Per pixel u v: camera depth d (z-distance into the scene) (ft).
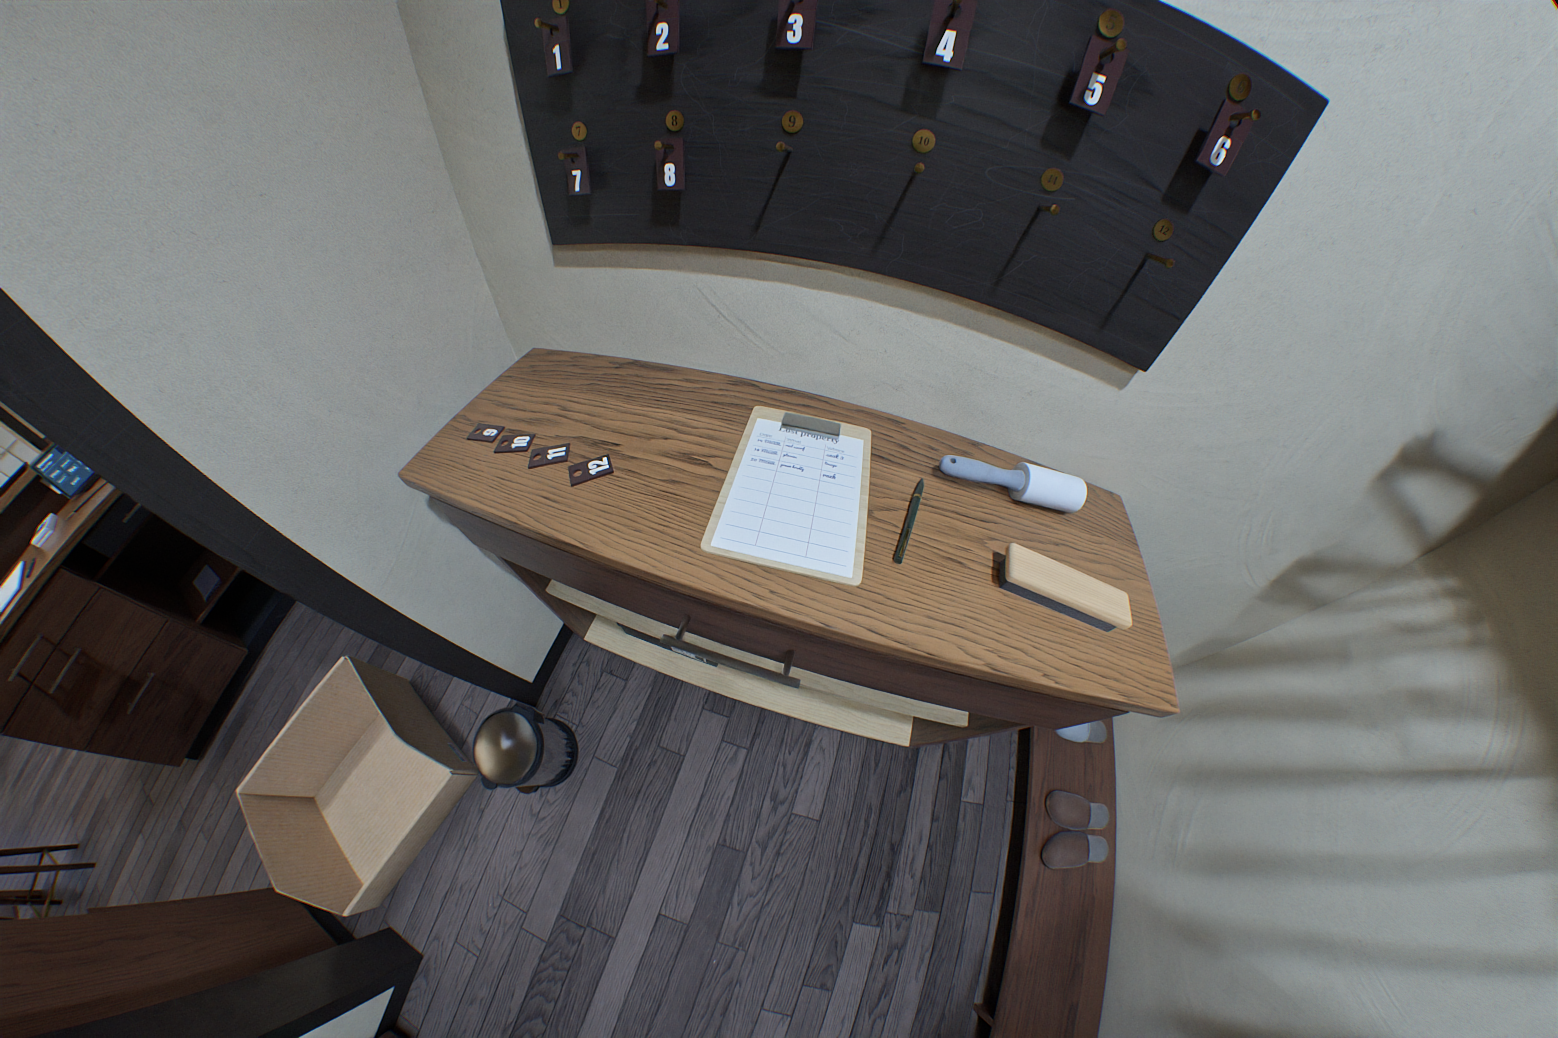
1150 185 0.603
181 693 2.044
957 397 1.548
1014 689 1.166
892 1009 1.929
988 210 0.888
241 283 0.641
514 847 2.640
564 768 2.991
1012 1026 1.515
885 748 3.400
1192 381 0.985
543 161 1.094
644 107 0.893
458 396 1.855
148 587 1.948
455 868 2.414
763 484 1.410
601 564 1.400
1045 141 0.660
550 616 3.471
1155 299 0.832
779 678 1.392
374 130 0.799
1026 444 1.583
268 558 0.997
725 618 1.406
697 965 2.195
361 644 3.579
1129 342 0.985
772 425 1.609
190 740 2.076
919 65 0.627
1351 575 1.019
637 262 1.481
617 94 0.861
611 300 1.682
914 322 1.355
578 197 1.213
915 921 2.405
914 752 3.367
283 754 2.074
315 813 2.281
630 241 1.348
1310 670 1.260
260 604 3.398
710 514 1.344
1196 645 2.168
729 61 0.736
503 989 1.841
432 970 1.794
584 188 1.125
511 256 1.565
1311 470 0.879
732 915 2.480
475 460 1.475
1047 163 0.705
